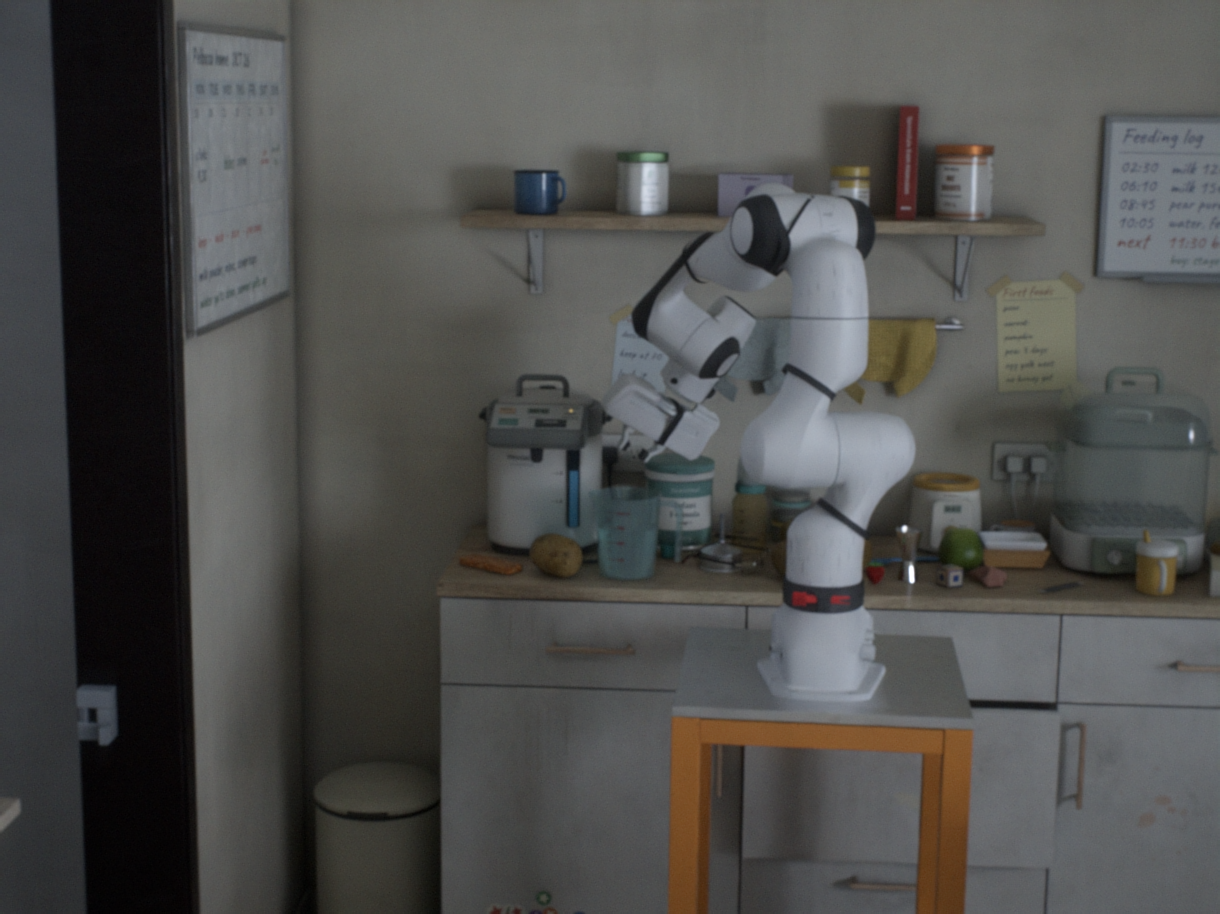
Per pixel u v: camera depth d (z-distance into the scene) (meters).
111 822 3.011
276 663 3.629
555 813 3.378
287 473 3.684
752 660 2.884
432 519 3.786
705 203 3.637
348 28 3.626
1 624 3.147
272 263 3.476
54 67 2.804
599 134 3.628
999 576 3.319
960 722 2.622
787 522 3.520
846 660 2.711
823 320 2.708
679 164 3.627
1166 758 3.281
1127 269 3.592
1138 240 3.581
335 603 3.831
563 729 3.349
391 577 3.813
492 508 3.522
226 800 3.284
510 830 3.390
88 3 2.784
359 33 3.626
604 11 3.586
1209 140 3.539
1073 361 3.638
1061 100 3.556
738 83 3.592
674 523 3.560
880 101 3.580
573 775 3.363
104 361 2.878
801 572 2.776
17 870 3.224
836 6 3.554
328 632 3.843
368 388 3.748
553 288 3.687
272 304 3.533
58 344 3.056
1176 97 3.540
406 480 3.776
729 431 3.712
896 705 2.677
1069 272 3.611
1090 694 3.271
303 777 3.886
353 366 3.742
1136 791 3.295
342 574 3.820
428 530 3.791
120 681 2.968
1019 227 3.406
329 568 3.819
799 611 2.771
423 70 3.630
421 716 3.861
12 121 2.997
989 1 3.533
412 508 3.785
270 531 3.557
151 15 2.780
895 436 2.752
